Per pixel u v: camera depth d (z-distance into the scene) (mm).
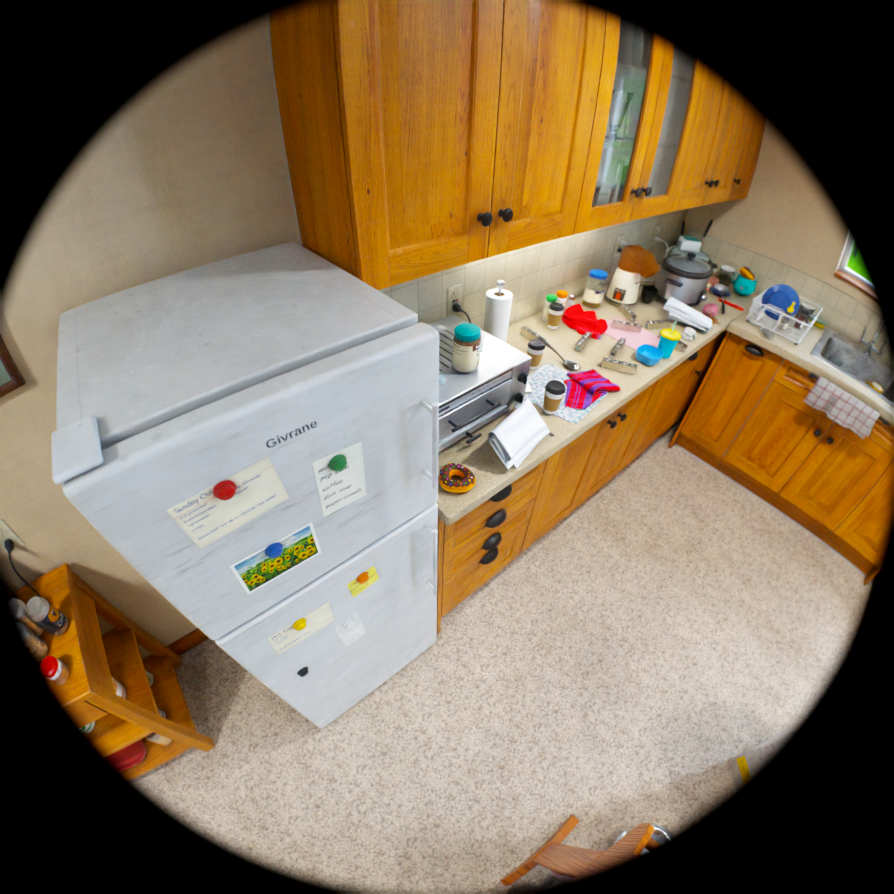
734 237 2164
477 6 634
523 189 988
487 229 989
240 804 1212
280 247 945
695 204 1637
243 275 818
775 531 2054
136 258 805
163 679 1403
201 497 530
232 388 542
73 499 413
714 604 1770
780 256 2007
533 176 983
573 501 1900
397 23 584
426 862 1114
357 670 1258
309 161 800
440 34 638
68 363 584
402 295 1332
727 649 1614
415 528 968
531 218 1070
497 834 1180
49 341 767
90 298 784
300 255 898
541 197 1043
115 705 886
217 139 774
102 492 432
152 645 1393
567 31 776
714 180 1633
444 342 1312
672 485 2306
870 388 1518
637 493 2264
